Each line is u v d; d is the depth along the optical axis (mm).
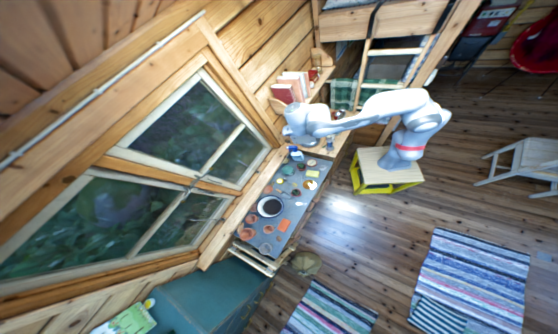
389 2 720
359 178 1654
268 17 652
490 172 1407
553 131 1555
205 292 857
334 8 893
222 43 548
